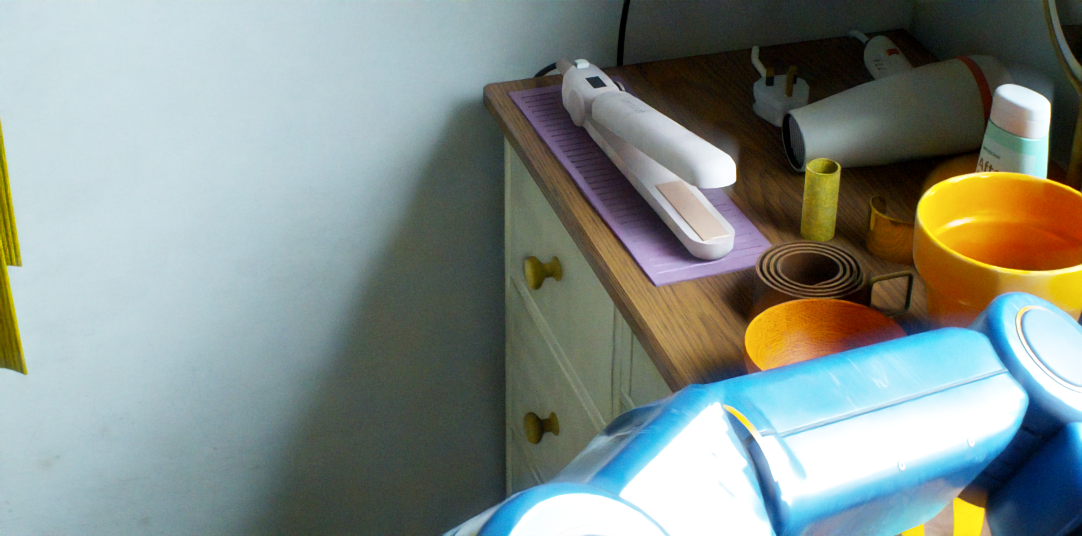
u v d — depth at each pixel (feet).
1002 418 2.300
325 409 6.257
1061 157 5.442
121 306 5.806
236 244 5.829
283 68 5.578
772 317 4.319
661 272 4.756
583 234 4.948
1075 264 4.294
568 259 5.306
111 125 5.486
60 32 5.286
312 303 6.029
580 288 5.236
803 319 4.357
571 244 5.253
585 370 5.315
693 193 4.967
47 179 5.504
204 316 5.923
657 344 4.504
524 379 6.002
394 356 6.238
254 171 5.721
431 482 6.562
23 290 5.664
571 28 5.826
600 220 5.000
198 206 5.718
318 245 5.927
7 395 5.831
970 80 5.174
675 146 4.805
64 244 5.632
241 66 5.529
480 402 6.452
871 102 5.136
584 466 1.958
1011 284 4.003
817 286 4.505
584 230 4.954
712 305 4.645
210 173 5.675
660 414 1.957
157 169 5.609
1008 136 4.448
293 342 6.081
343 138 5.763
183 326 5.916
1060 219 4.341
